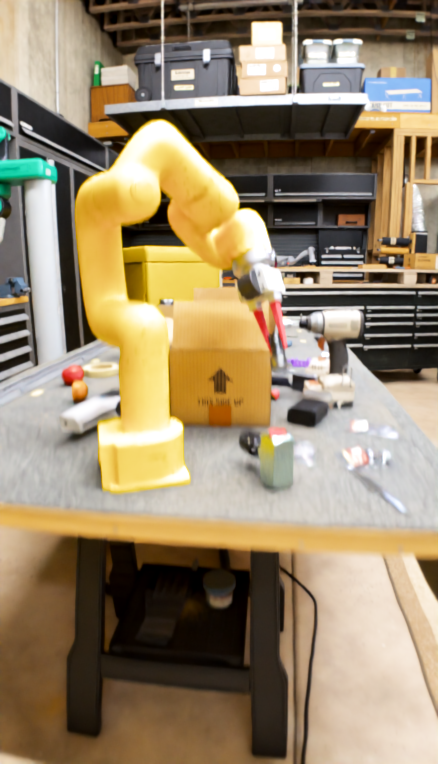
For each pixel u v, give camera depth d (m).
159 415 0.704
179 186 0.670
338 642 1.338
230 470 0.756
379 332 4.107
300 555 1.778
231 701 1.142
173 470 0.718
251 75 3.592
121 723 1.070
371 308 4.003
